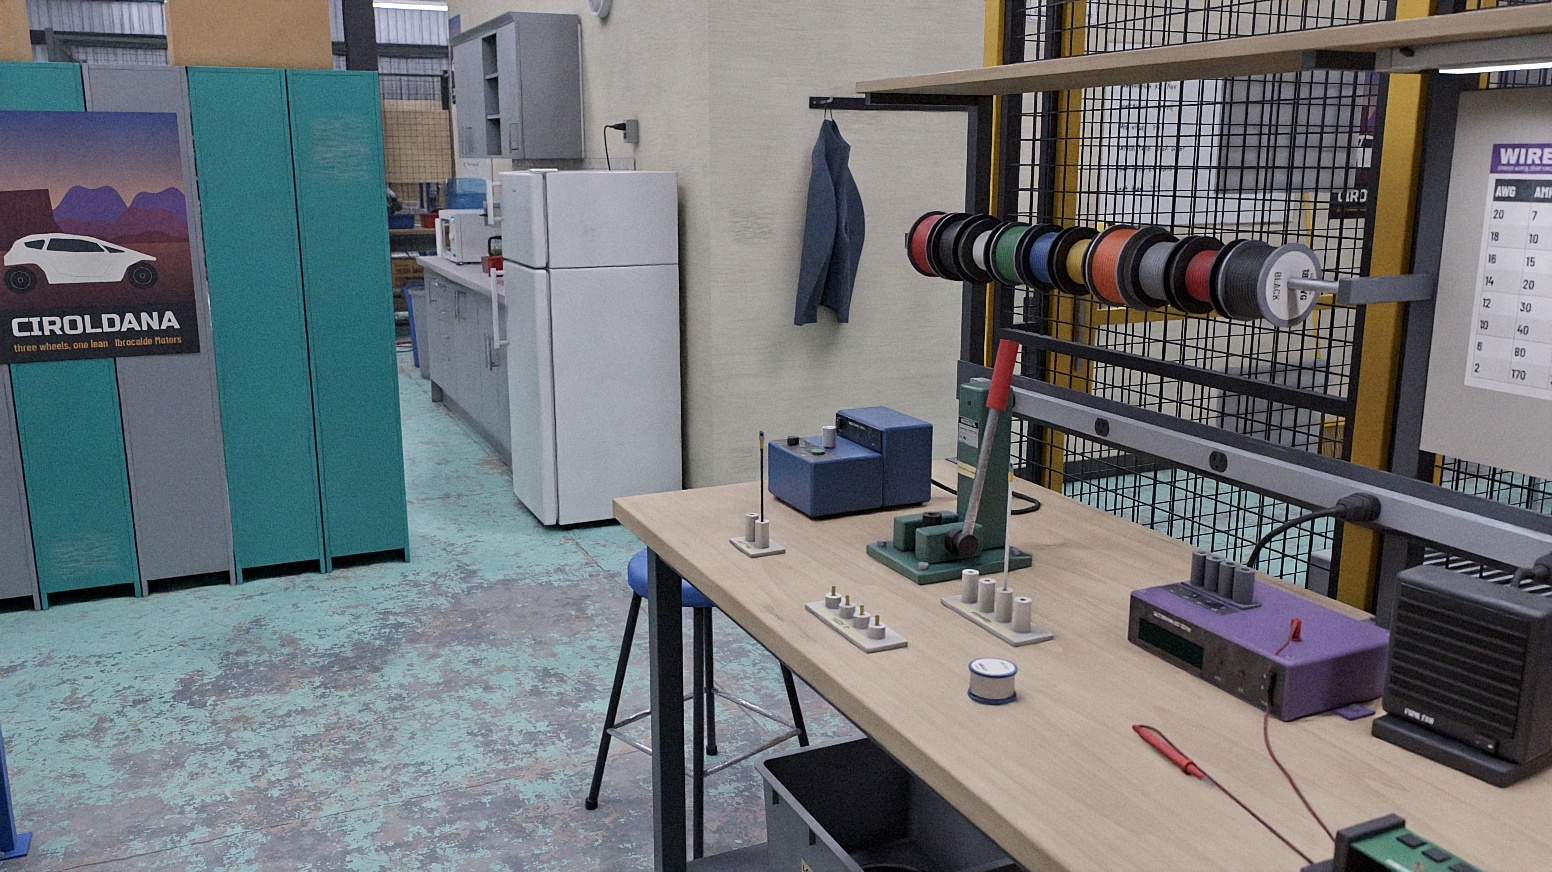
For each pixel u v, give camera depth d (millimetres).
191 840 2778
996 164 2535
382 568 4618
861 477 2114
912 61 5056
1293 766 1251
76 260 4029
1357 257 6349
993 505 1870
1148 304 1772
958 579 1806
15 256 3955
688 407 5228
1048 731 1328
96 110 3973
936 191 5222
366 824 2845
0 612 4171
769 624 1633
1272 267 1539
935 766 1266
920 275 5269
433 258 7442
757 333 4998
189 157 4110
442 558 4733
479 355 6256
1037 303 2671
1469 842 1113
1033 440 2729
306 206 4292
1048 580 1802
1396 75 1671
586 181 4811
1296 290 1563
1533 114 1363
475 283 5984
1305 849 1101
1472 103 1427
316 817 2875
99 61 18162
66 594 4343
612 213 4879
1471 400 1461
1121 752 1281
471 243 7006
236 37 4147
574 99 6195
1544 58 1176
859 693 1422
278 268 4292
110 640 3929
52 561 4171
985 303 2422
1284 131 2957
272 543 4461
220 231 4193
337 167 4309
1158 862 1081
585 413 4992
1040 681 1455
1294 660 1340
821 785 2373
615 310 4961
